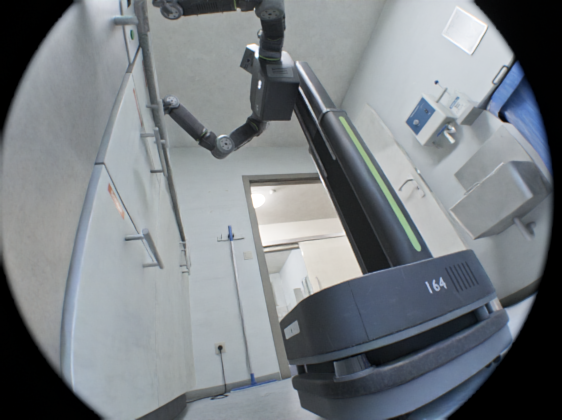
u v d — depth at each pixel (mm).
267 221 4947
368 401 315
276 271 7732
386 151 2065
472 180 1484
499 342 355
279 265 7322
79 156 271
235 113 2742
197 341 1774
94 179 313
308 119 1024
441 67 1628
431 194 1658
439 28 1579
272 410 735
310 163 3231
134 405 321
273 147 3284
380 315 363
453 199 1651
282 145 3310
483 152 1395
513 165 996
